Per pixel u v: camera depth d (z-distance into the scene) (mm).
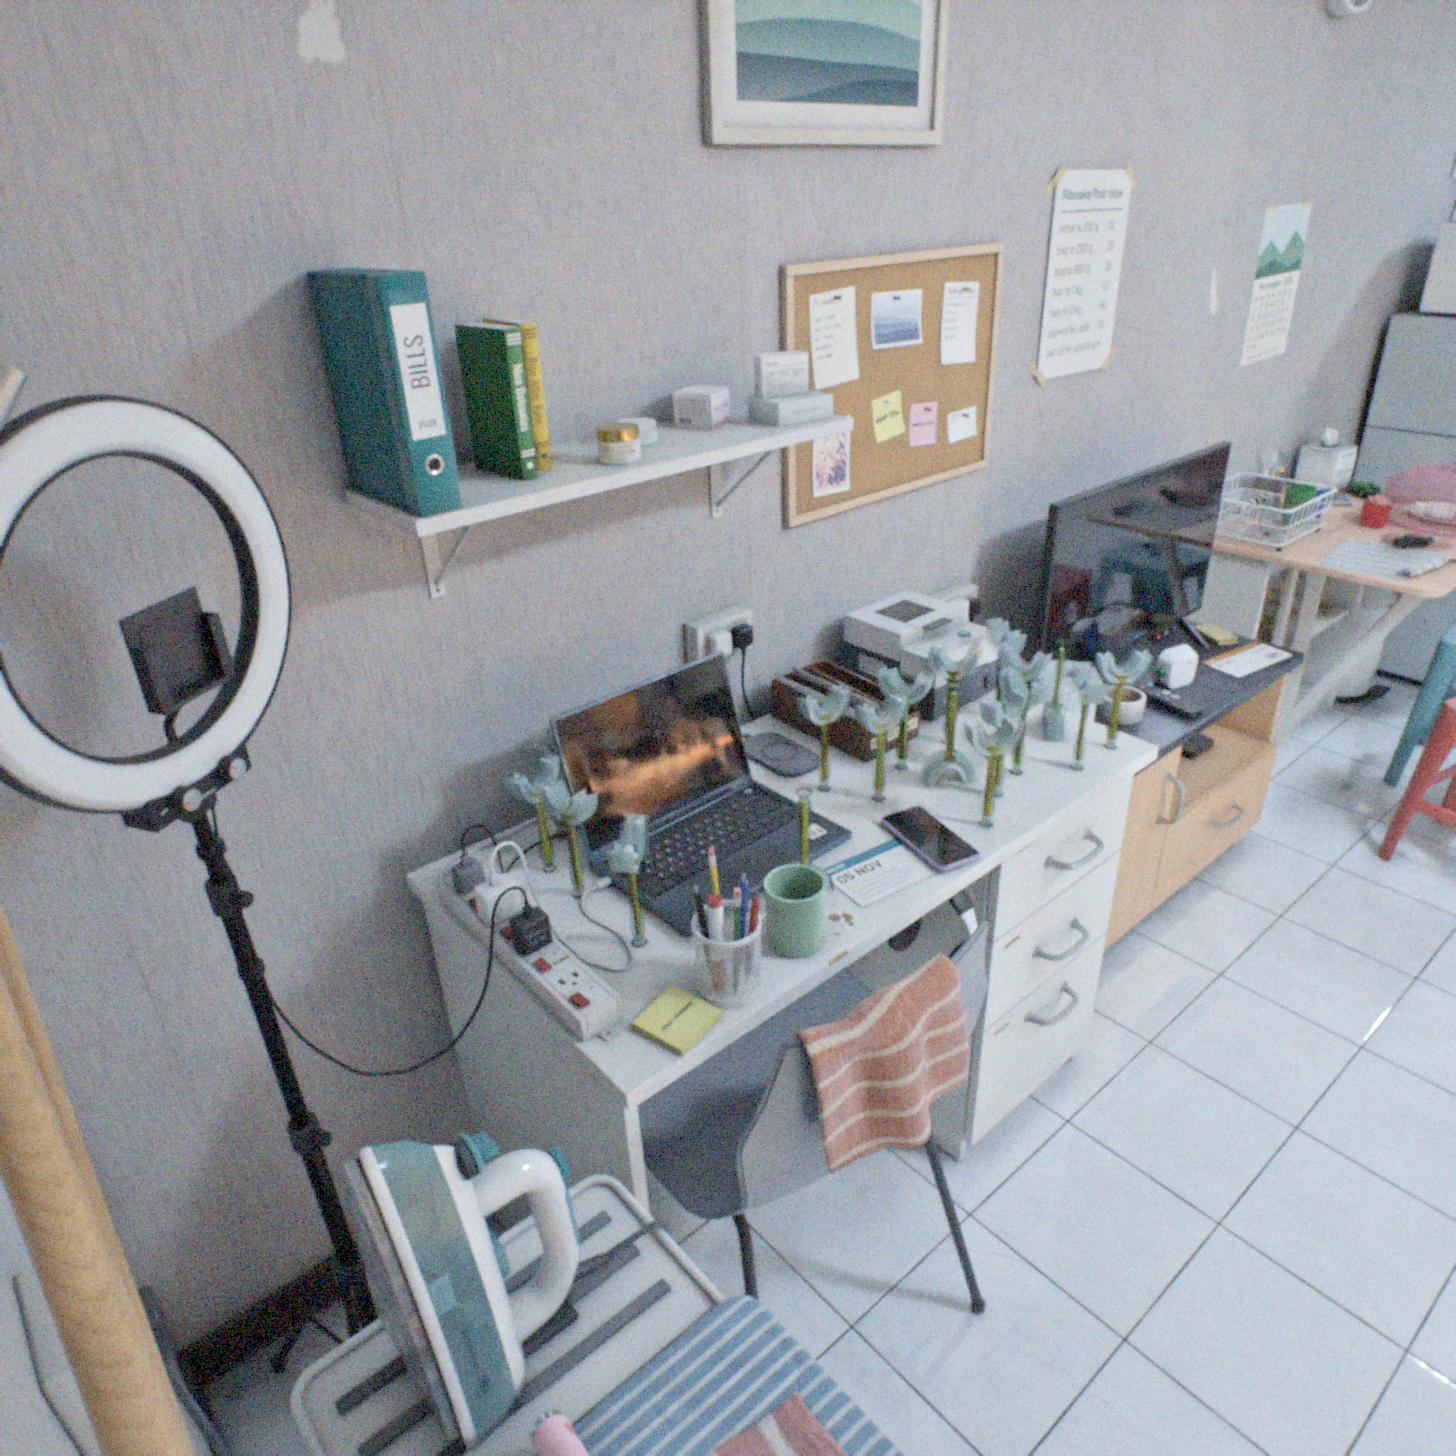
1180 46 2070
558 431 1440
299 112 1102
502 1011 1382
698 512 1656
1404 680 3530
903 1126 1175
